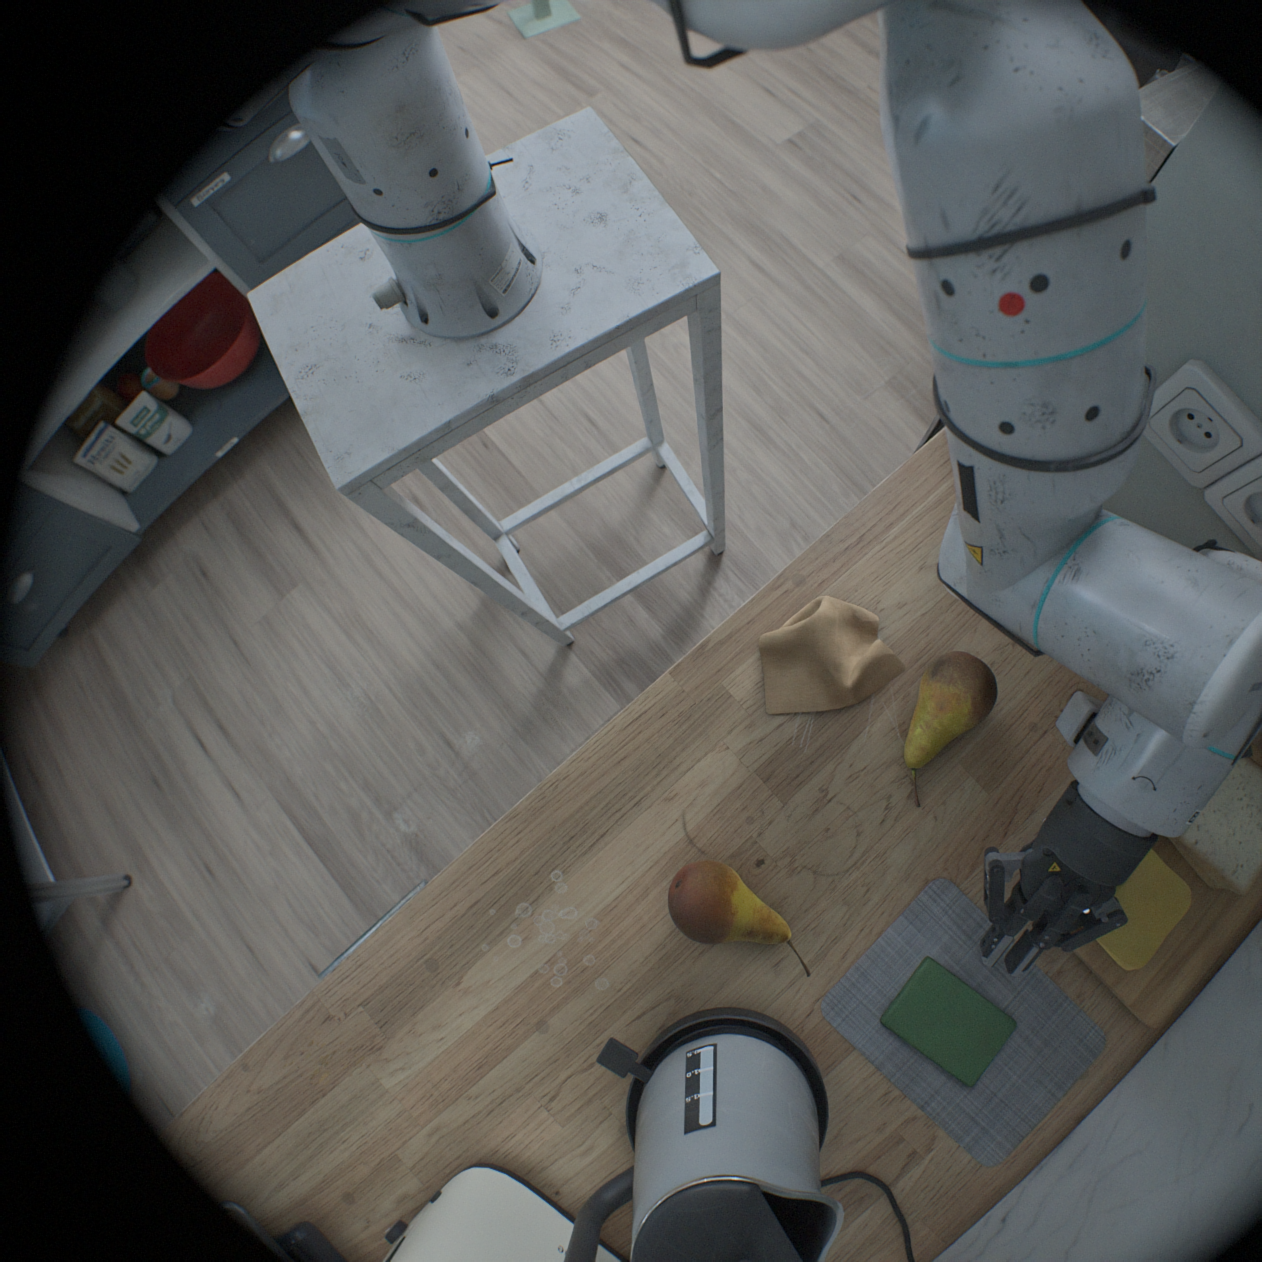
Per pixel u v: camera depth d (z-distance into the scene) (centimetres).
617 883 59.7
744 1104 44.9
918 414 164.0
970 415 31.7
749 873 60.2
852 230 171.6
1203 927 58.6
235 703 149.3
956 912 60.0
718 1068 49.4
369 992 57.6
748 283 168.2
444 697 151.0
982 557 40.4
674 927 59.3
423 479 158.4
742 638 63.3
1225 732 35.9
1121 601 35.7
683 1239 35.5
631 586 142.0
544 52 179.8
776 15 15.4
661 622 154.8
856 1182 56.3
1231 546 51.5
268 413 146.3
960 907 60.0
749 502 159.5
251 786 146.7
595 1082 57.1
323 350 63.3
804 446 162.0
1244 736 40.4
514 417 161.2
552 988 58.2
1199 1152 44.6
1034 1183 54.9
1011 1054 58.2
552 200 66.4
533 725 150.6
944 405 33.8
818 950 59.4
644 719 61.9
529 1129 56.3
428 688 151.2
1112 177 21.6
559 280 64.9
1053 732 62.7
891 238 171.6
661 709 62.1
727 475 160.4
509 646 153.0
